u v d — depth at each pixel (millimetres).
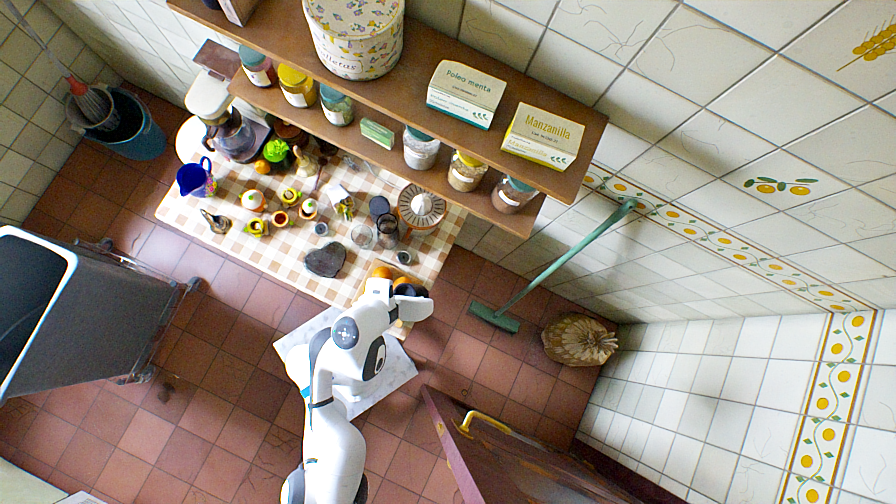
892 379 948
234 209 1503
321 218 1529
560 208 1351
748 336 1421
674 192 996
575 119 850
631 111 820
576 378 2283
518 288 2336
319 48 765
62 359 1429
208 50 1258
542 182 819
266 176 1535
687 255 1252
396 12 716
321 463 998
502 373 2248
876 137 630
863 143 650
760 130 720
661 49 665
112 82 2252
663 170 940
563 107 852
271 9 825
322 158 1559
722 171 856
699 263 1263
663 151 884
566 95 857
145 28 1514
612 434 1910
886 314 1027
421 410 2175
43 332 1300
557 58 782
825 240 903
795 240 951
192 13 807
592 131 849
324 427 1010
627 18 643
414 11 836
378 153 1110
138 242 2175
